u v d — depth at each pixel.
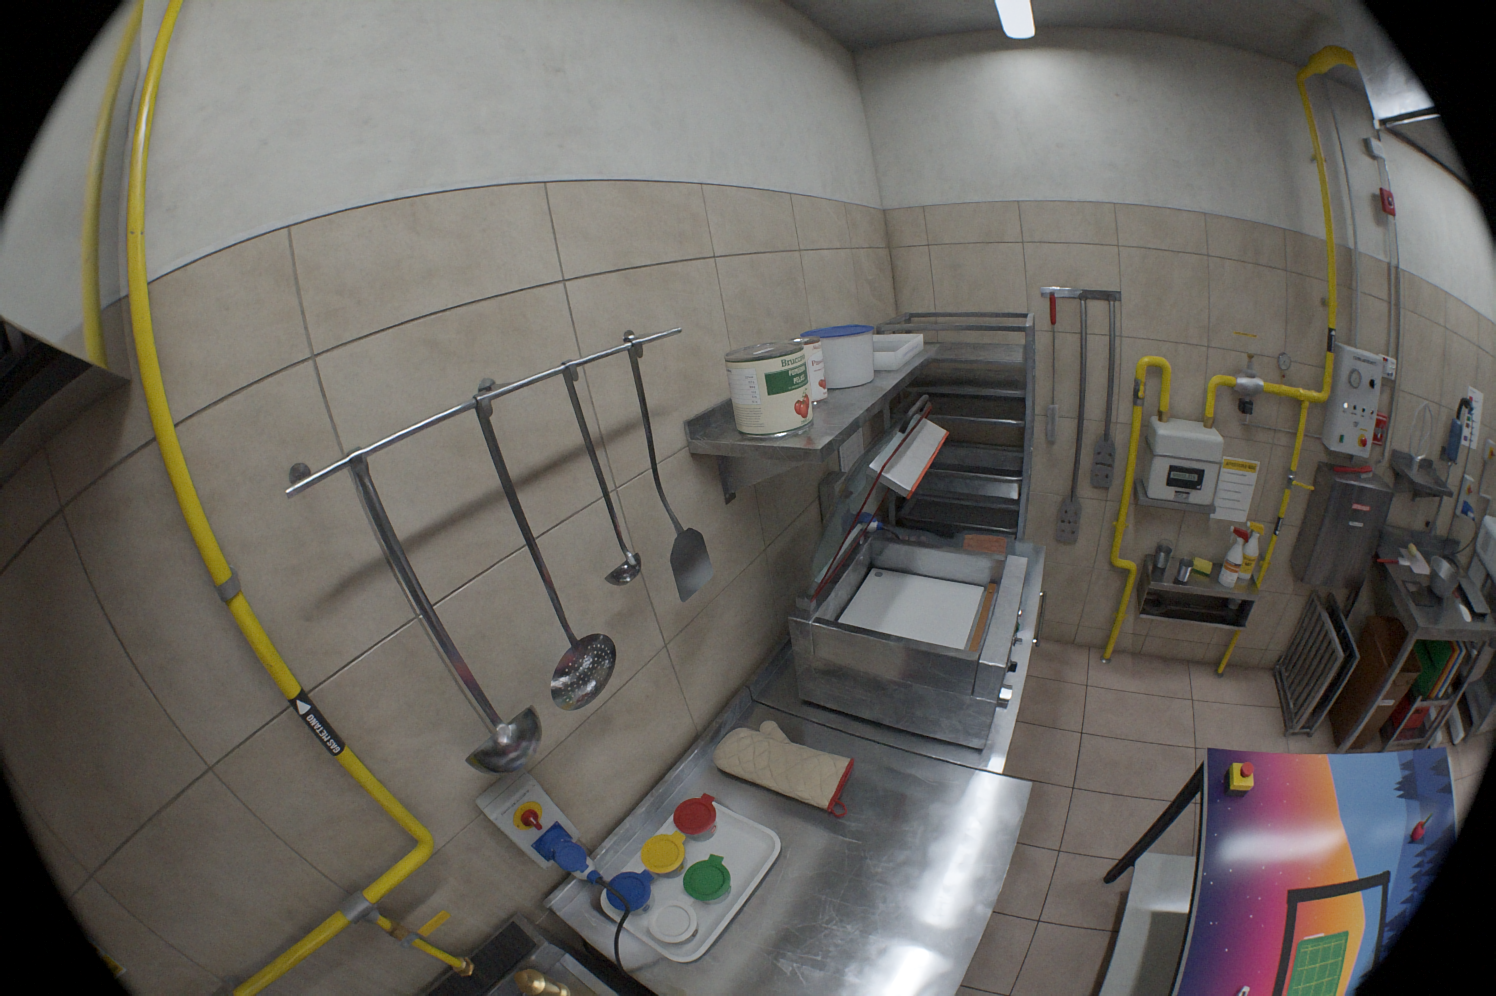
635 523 0.909
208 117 0.180
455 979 0.481
